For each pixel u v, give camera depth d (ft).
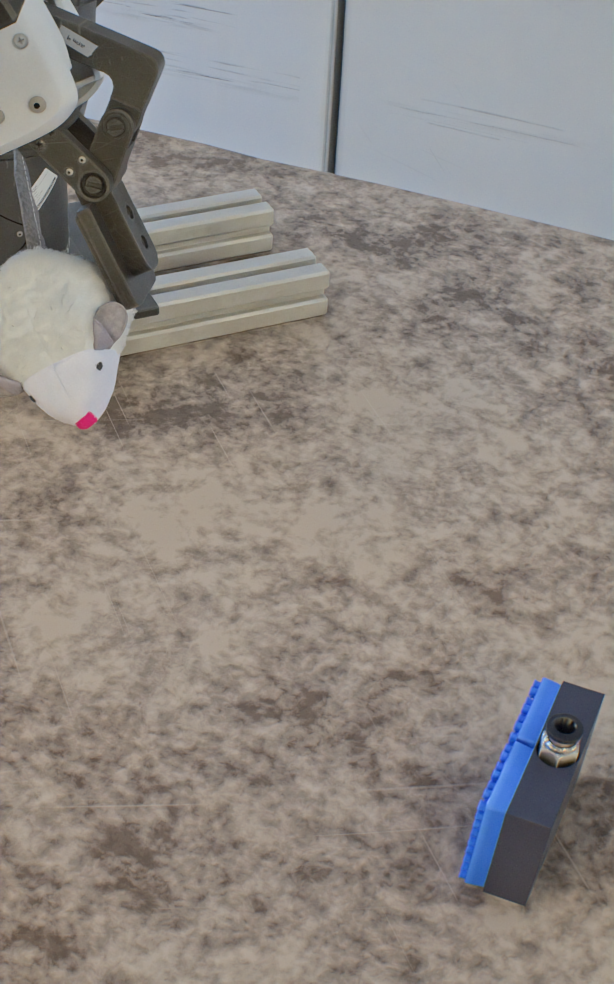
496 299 2.827
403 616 2.110
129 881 1.727
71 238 2.802
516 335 2.722
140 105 1.627
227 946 1.643
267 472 2.397
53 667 2.038
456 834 1.772
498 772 1.661
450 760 1.877
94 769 1.881
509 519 2.285
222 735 1.928
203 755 1.899
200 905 1.695
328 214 3.114
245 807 1.823
